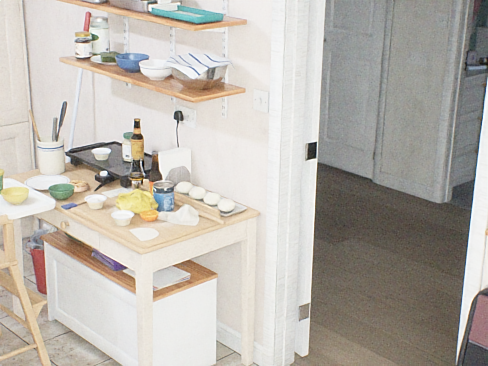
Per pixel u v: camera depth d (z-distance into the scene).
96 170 4.047
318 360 3.863
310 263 3.731
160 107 3.972
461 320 2.937
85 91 4.423
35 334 3.628
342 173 6.324
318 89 3.469
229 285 3.876
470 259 2.849
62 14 4.420
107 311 3.756
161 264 3.303
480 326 2.779
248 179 3.617
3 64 4.676
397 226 5.371
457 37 5.399
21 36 4.704
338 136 6.332
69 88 4.533
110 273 3.654
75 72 4.454
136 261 3.250
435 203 5.767
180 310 3.583
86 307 3.889
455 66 5.461
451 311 4.331
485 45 7.915
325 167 6.450
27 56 4.785
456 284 4.619
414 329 4.149
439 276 4.707
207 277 3.632
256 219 3.635
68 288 3.977
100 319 3.817
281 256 3.595
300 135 3.478
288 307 3.697
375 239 5.170
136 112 4.125
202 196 3.678
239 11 3.434
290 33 3.284
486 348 2.820
